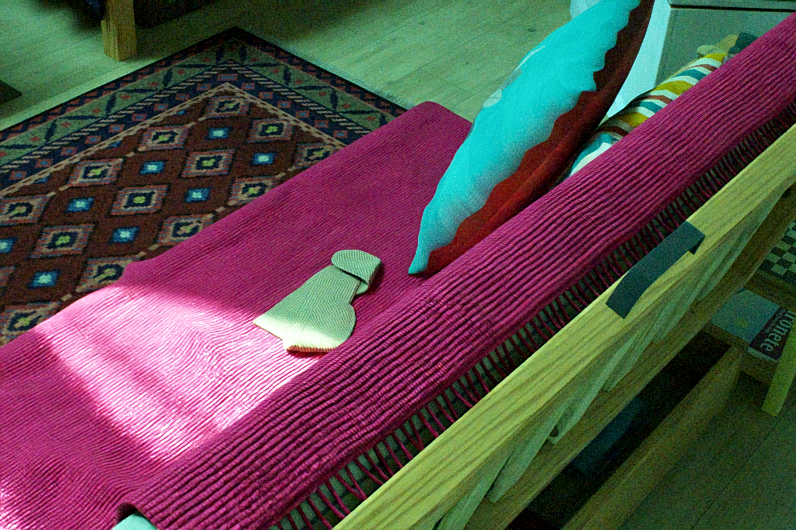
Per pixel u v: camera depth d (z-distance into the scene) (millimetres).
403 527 889
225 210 2528
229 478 870
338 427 929
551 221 1152
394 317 1026
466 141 1802
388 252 1849
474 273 1078
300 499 880
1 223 2449
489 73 3083
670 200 1229
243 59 3061
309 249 1844
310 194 1959
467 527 1420
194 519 843
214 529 843
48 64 2999
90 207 2511
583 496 1874
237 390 1586
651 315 1150
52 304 2255
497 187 1659
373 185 1994
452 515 1274
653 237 1194
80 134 2736
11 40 3091
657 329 1566
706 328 2011
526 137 1593
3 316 2220
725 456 2041
